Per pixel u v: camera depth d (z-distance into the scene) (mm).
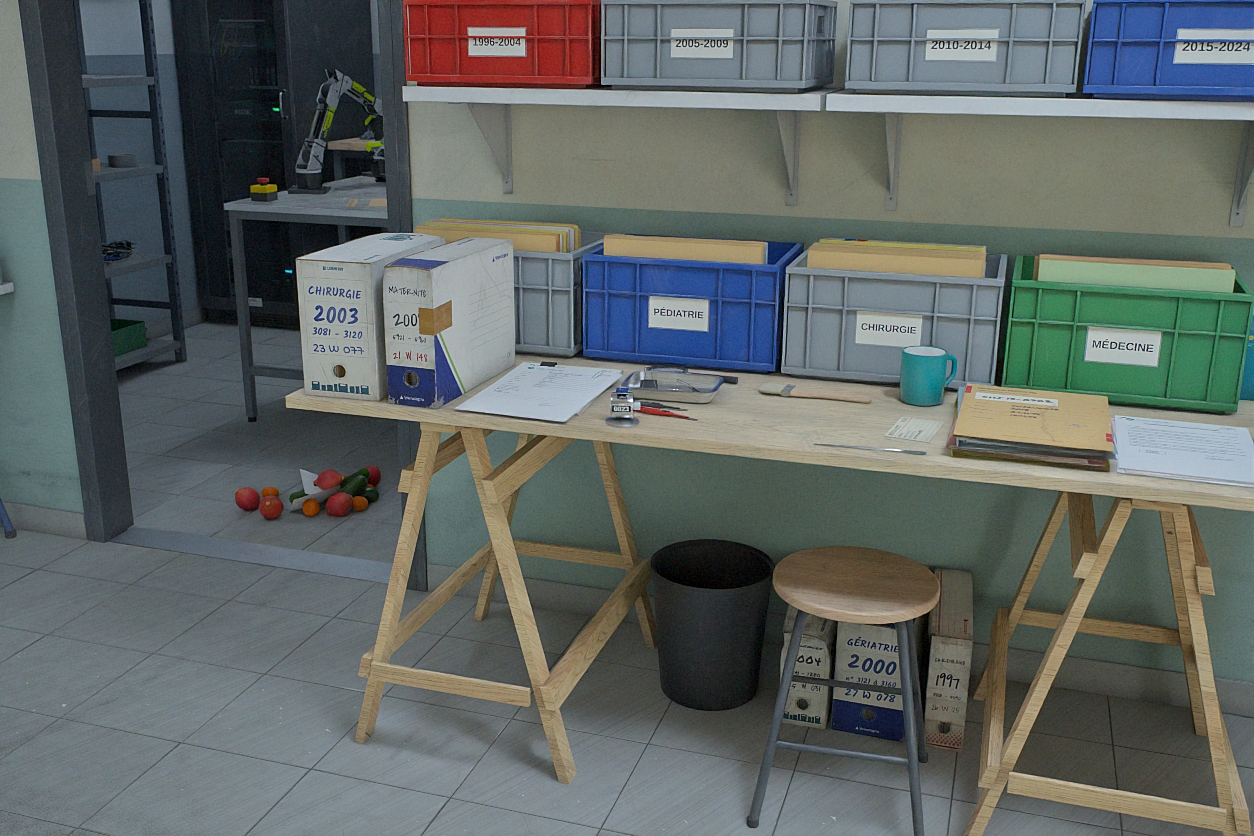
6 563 3408
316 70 5913
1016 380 2312
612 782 2423
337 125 6140
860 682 2557
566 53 2426
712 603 2579
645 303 2496
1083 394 2191
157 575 3337
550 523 3083
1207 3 2055
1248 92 2063
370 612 3130
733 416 2193
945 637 2466
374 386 2260
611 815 2319
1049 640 2766
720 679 2648
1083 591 1993
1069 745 2558
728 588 2829
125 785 2405
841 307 2364
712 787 2408
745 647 2642
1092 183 2479
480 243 2411
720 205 2727
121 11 5504
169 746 2537
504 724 2625
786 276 2380
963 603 2607
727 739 2572
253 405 4644
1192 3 2062
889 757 2210
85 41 5314
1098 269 2218
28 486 3591
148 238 5818
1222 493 1833
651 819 2308
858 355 2387
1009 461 1962
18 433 3546
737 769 2467
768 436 2084
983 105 2212
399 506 3835
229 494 3928
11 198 3324
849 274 2341
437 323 2188
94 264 3396
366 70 6354
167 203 5295
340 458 4269
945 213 2583
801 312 2398
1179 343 2203
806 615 2212
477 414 2196
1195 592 1938
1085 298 2233
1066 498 2547
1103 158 2460
